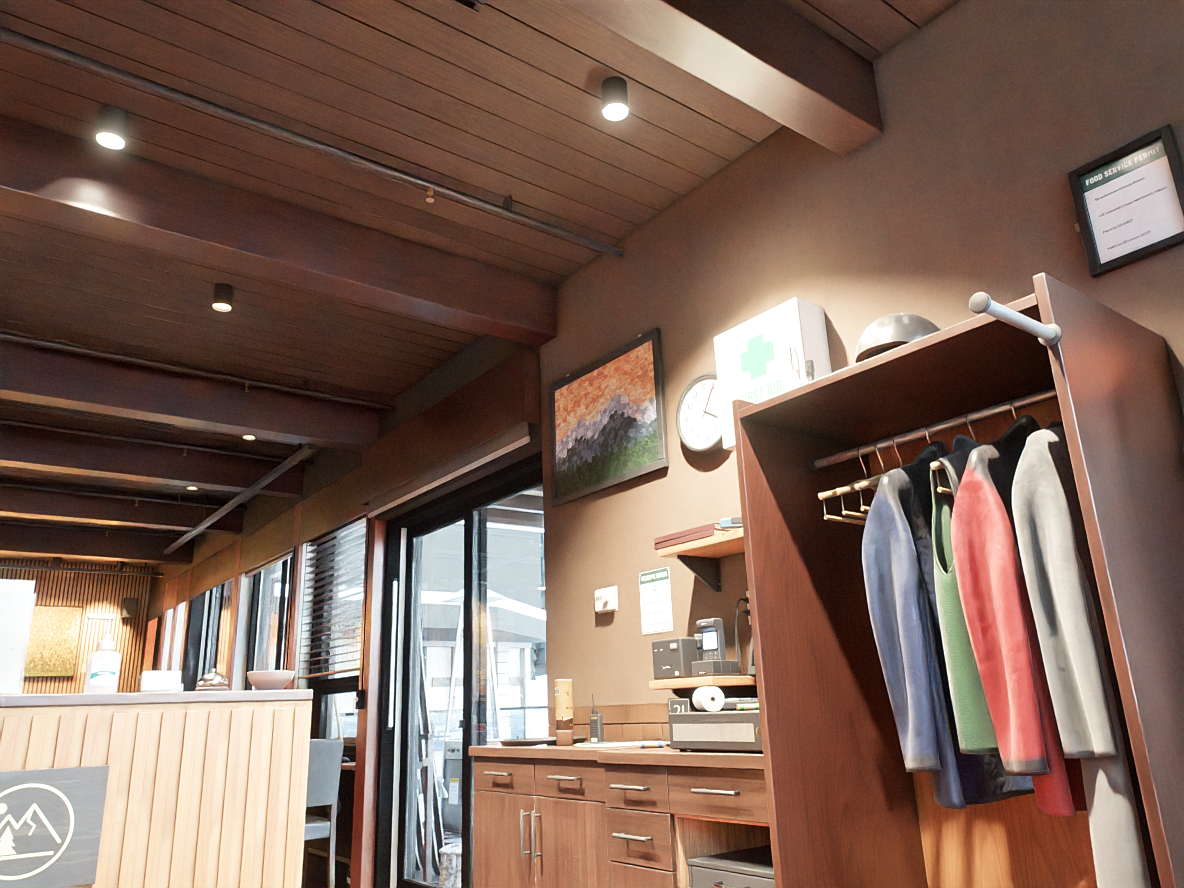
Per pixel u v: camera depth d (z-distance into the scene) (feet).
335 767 16.953
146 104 9.650
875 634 6.243
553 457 13.227
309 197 11.481
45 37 8.663
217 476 21.692
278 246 11.303
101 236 12.207
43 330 15.008
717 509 10.313
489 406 14.545
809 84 8.460
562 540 12.830
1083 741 5.118
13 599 6.941
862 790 7.292
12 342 15.382
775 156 10.434
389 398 18.829
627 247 12.633
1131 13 7.257
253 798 7.386
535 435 13.897
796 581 7.482
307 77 9.337
